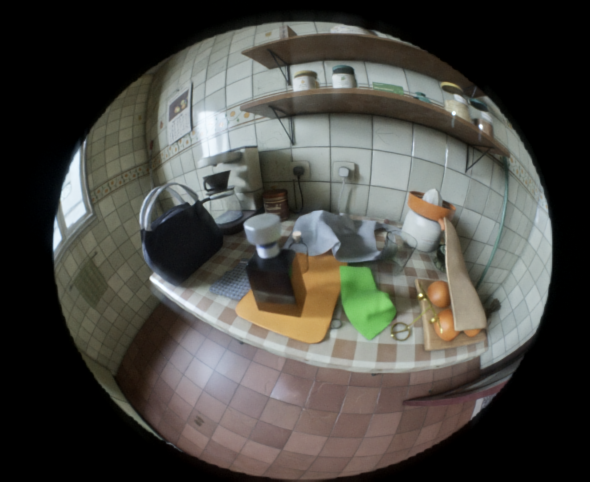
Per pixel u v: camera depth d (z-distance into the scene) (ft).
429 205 0.934
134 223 2.383
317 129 1.350
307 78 0.610
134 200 2.204
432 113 0.487
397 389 1.531
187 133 1.596
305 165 1.682
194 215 1.109
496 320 1.154
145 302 2.801
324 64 0.617
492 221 1.041
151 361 1.678
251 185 1.685
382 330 0.692
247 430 0.945
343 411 1.384
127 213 2.082
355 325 0.733
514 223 0.692
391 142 1.192
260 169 1.896
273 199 1.643
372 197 1.724
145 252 0.770
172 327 2.759
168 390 1.203
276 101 0.788
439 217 0.922
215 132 1.571
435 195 0.964
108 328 1.138
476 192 1.005
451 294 0.593
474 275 1.713
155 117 1.198
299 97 0.737
